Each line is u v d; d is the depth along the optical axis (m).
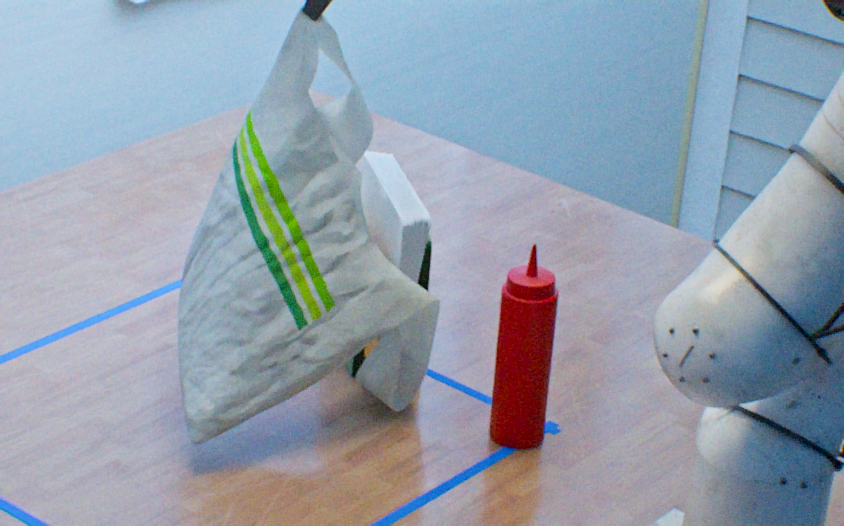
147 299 2.313
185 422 2.087
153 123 2.848
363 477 2.019
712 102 4.058
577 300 2.383
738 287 1.544
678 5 3.908
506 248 2.491
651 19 3.844
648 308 2.377
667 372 1.582
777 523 1.662
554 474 2.048
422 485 2.014
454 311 2.338
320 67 3.102
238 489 1.985
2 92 2.608
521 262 2.460
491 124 3.527
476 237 2.512
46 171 2.714
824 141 1.515
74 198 2.531
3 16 2.568
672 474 2.063
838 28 3.853
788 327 1.541
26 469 1.992
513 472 2.046
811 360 1.575
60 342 2.214
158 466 2.012
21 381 2.137
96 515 1.931
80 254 2.400
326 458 2.045
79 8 2.667
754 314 1.536
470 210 2.579
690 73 4.032
